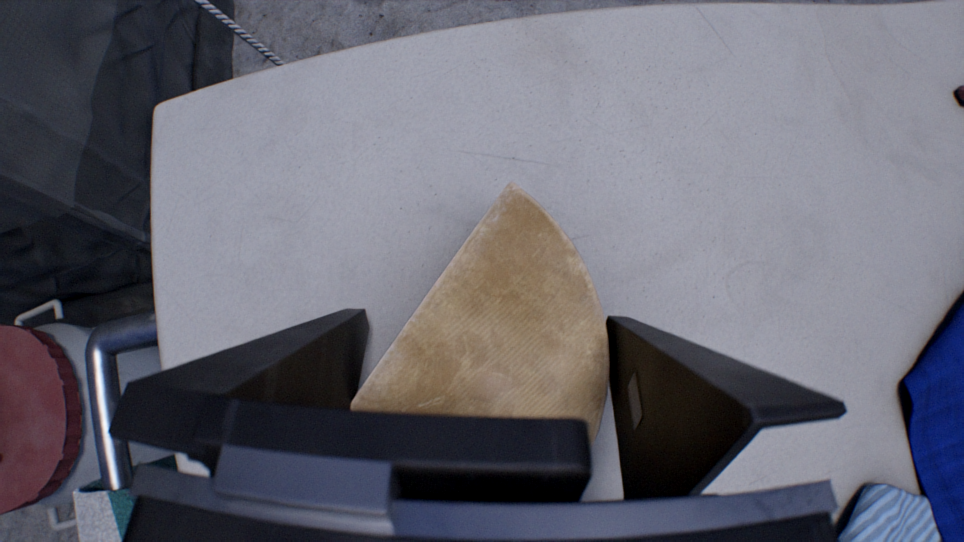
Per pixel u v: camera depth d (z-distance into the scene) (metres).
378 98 0.200
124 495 0.169
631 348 0.136
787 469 0.172
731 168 0.197
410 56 0.204
